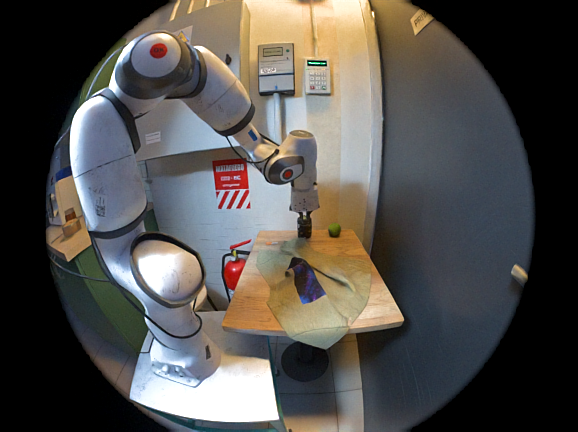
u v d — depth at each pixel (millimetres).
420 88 372
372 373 613
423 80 345
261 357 418
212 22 437
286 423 534
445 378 201
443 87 273
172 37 132
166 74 153
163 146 629
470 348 174
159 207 890
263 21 546
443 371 220
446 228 332
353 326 375
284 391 712
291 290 504
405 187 549
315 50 593
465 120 234
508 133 127
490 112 157
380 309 412
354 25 534
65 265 404
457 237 291
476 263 225
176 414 214
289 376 793
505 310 122
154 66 133
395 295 572
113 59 478
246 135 468
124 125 180
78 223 491
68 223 443
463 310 234
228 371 369
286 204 861
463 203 274
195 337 330
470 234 251
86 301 473
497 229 180
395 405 334
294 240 726
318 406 619
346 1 471
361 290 483
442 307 305
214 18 428
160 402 230
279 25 555
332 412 577
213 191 849
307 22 545
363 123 713
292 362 870
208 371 347
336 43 582
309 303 454
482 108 175
